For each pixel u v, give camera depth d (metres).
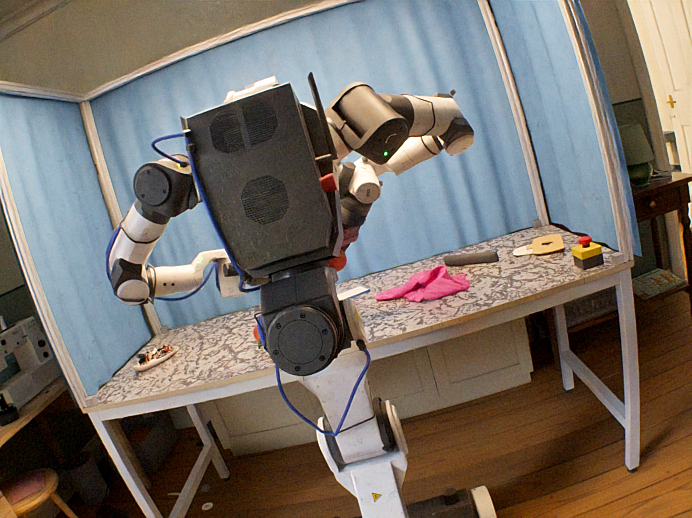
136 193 0.947
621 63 2.288
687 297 2.371
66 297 1.477
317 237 0.849
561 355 1.977
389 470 1.130
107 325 1.681
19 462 1.948
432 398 2.201
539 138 1.765
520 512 1.423
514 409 2.049
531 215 1.914
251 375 1.300
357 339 0.965
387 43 1.795
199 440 2.530
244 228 0.845
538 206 1.861
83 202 1.736
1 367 1.582
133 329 1.879
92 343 1.535
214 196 0.833
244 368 1.343
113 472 2.419
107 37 2.364
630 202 1.197
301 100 1.842
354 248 1.953
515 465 1.677
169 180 0.930
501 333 2.132
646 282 2.301
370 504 1.109
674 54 2.895
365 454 1.109
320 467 2.069
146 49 2.377
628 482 1.338
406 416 2.279
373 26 1.790
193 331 1.902
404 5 1.759
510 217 1.928
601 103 1.132
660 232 2.470
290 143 0.816
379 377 2.196
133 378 1.516
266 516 1.800
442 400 2.255
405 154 1.210
